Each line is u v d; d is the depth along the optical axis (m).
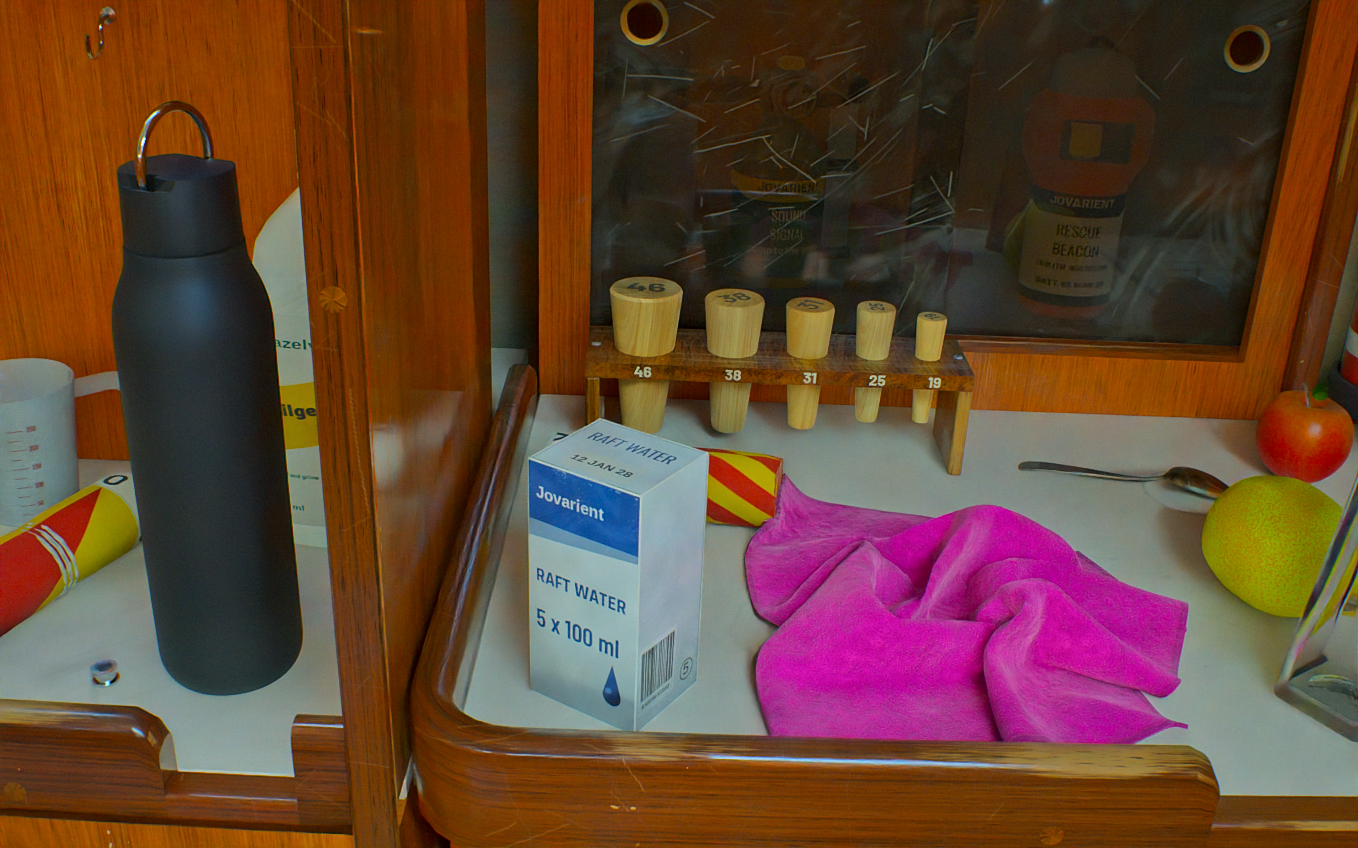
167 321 0.586
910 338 0.914
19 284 0.851
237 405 0.612
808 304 0.872
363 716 0.579
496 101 1.270
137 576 0.773
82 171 0.820
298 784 0.601
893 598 0.729
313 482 0.788
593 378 0.859
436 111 0.644
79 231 0.836
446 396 0.708
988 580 0.727
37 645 0.706
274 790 0.613
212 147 0.608
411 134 0.585
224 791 0.610
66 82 0.798
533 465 0.605
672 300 0.854
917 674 0.665
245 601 0.650
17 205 0.829
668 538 0.605
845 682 0.659
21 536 0.719
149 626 0.727
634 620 0.602
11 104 0.803
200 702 0.669
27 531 0.724
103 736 0.591
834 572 0.704
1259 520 0.716
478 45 0.770
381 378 0.544
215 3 0.779
